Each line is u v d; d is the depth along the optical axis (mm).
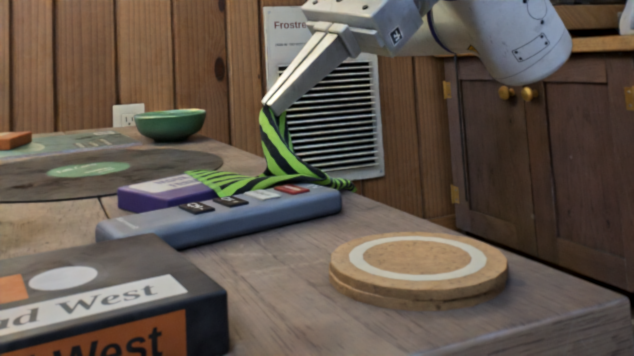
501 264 299
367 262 311
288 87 545
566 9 1293
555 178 1346
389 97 1652
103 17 1397
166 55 1441
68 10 1370
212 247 381
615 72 1196
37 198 540
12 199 541
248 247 378
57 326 217
